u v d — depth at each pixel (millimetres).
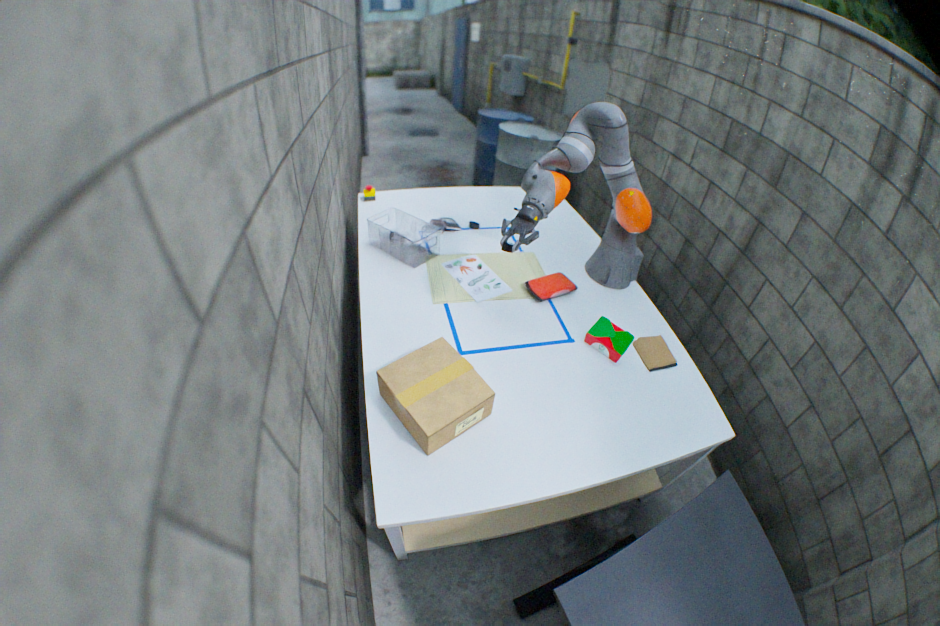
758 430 1352
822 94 544
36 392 117
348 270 1995
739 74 950
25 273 106
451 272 1530
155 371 251
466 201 1992
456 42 5527
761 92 878
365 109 3902
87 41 92
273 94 555
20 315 105
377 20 9225
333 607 702
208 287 361
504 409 1111
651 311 1439
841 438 824
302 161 856
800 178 871
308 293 915
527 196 1107
